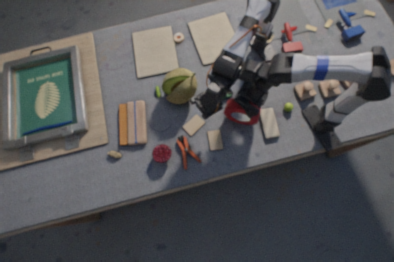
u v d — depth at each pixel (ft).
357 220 5.481
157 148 3.165
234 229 5.562
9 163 3.299
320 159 5.961
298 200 5.686
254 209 5.676
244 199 5.760
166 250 5.500
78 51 3.752
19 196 3.187
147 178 3.171
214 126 3.349
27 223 3.072
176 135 3.338
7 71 3.640
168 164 3.215
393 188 5.655
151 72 3.634
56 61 3.772
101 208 3.119
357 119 3.269
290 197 5.717
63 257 5.570
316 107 3.320
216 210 5.716
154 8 7.764
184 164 3.143
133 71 3.703
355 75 1.951
